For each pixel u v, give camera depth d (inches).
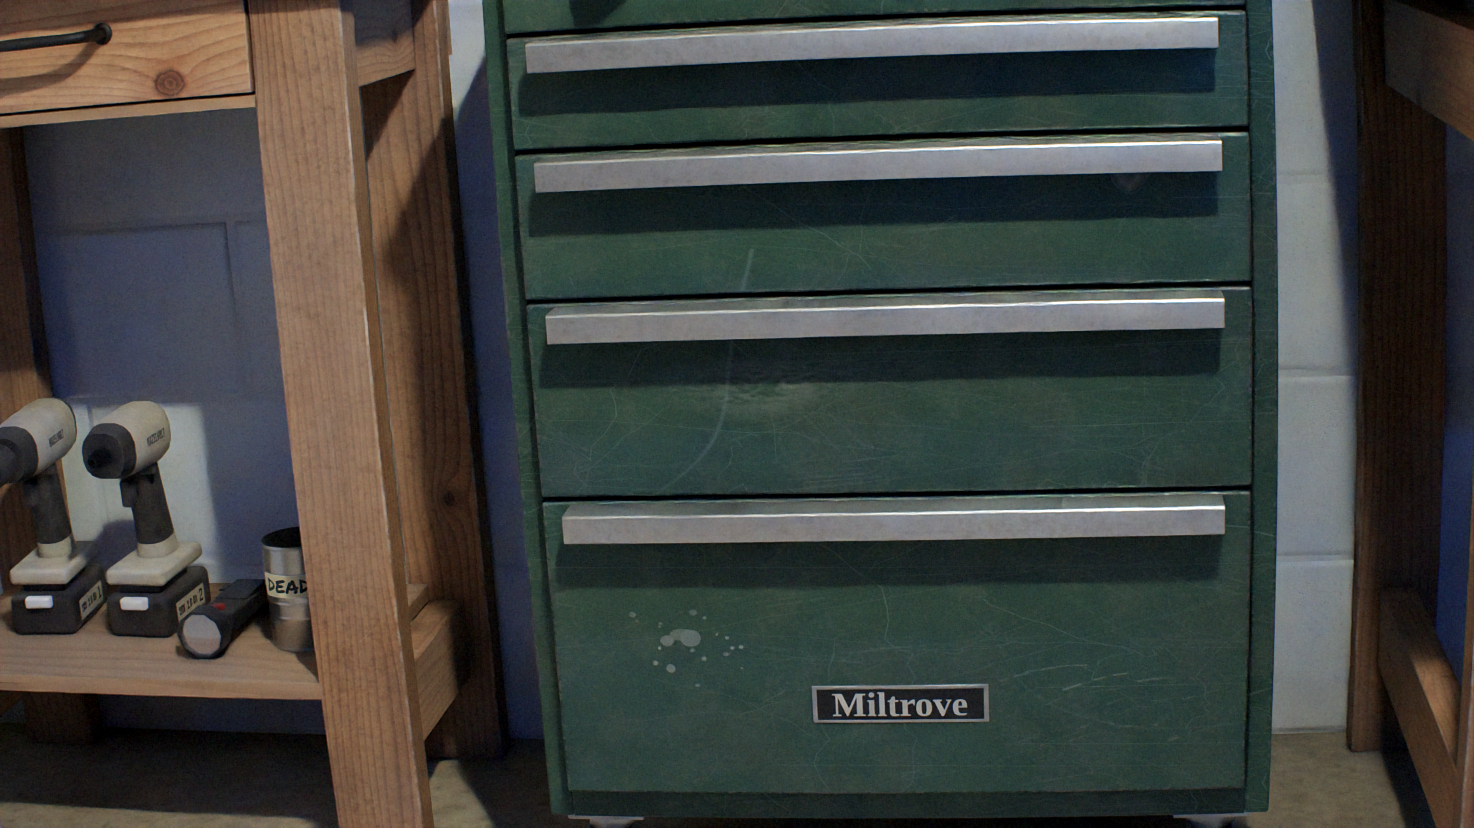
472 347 89.79
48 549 86.80
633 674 71.68
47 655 83.51
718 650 71.00
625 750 72.45
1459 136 81.39
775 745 71.58
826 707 70.88
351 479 76.98
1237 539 67.41
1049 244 65.95
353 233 74.61
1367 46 79.00
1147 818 82.02
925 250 66.59
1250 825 80.53
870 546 69.30
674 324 67.01
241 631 85.46
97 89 74.52
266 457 92.50
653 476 69.80
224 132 89.04
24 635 86.04
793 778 71.79
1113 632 68.81
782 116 66.19
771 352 68.16
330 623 78.59
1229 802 70.63
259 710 95.80
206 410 92.38
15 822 86.87
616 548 70.63
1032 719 69.99
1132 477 67.42
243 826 86.08
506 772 90.61
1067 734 69.94
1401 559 83.88
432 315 87.40
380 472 76.76
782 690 71.03
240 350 91.58
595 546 70.72
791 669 70.79
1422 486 83.00
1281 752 87.03
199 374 92.02
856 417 68.28
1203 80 63.93
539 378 69.53
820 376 68.12
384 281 87.34
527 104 67.29
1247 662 68.42
